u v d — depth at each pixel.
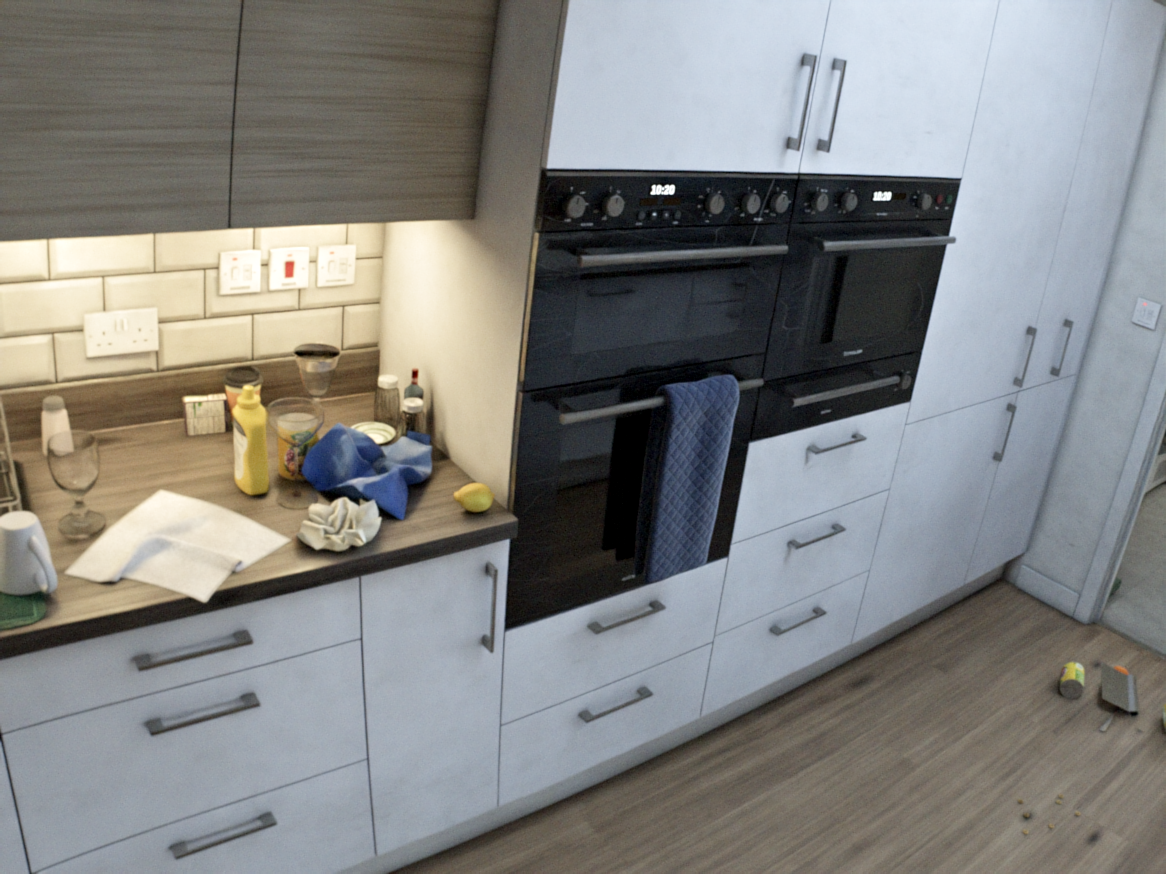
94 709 1.214
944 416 2.740
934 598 3.109
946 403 2.723
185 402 1.685
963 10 2.189
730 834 2.187
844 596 2.678
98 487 1.460
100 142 1.194
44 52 1.099
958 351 2.675
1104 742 2.742
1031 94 2.520
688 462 1.903
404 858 1.865
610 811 2.185
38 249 1.463
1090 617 3.388
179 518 1.444
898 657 3.033
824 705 2.739
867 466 2.532
